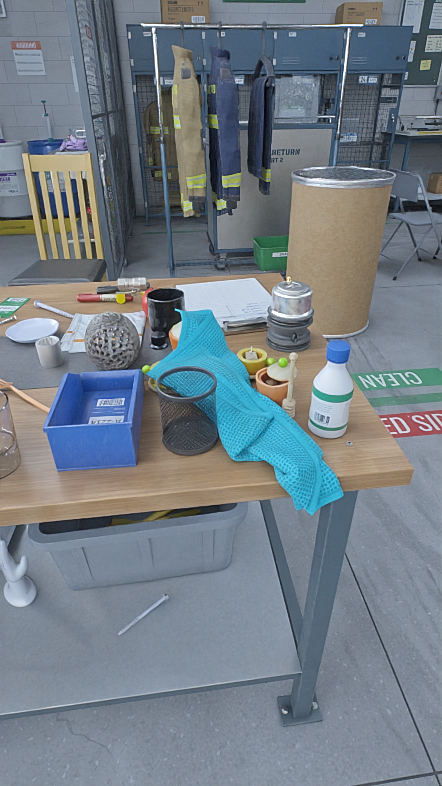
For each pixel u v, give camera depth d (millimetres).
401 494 1698
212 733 1066
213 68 2619
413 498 1680
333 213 2401
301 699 1031
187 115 2537
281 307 828
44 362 817
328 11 4846
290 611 1073
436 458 1864
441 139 5051
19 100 4936
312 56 4567
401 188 3476
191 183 2748
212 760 1022
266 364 802
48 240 4789
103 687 935
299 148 3413
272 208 3629
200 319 796
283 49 4506
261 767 1011
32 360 847
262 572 1157
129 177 5337
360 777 994
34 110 5002
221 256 3830
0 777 1000
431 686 1146
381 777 994
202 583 1133
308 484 561
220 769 1009
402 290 3469
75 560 1033
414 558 1463
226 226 3662
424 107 5468
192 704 1117
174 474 589
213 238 3776
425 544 1508
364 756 1026
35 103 4969
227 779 994
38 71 4817
